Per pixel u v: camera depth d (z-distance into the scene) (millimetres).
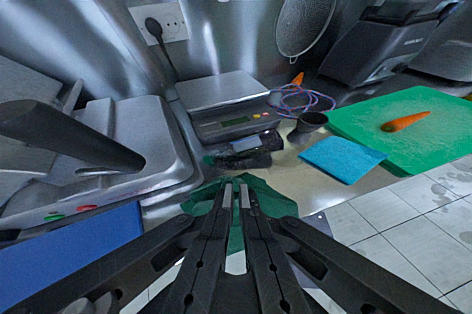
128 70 411
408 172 280
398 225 903
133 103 389
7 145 85
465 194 988
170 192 304
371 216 945
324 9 427
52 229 274
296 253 64
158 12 306
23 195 232
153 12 303
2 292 217
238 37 423
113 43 348
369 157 312
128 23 325
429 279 744
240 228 237
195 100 356
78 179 210
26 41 302
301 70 618
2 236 222
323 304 716
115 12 304
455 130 336
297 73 603
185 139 402
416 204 971
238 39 428
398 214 941
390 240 858
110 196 244
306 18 434
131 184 237
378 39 384
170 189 309
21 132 64
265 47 477
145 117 344
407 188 1041
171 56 413
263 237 56
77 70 374
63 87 399
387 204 984
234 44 437
